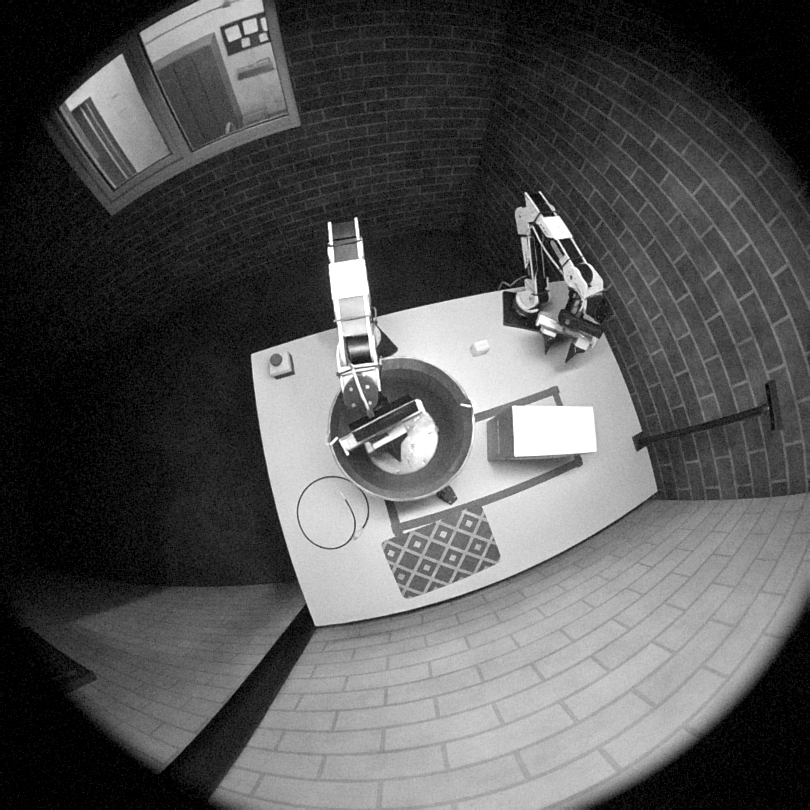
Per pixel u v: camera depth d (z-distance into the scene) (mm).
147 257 1353
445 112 1149
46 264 791
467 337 945
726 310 482
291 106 922
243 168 1152
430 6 496
